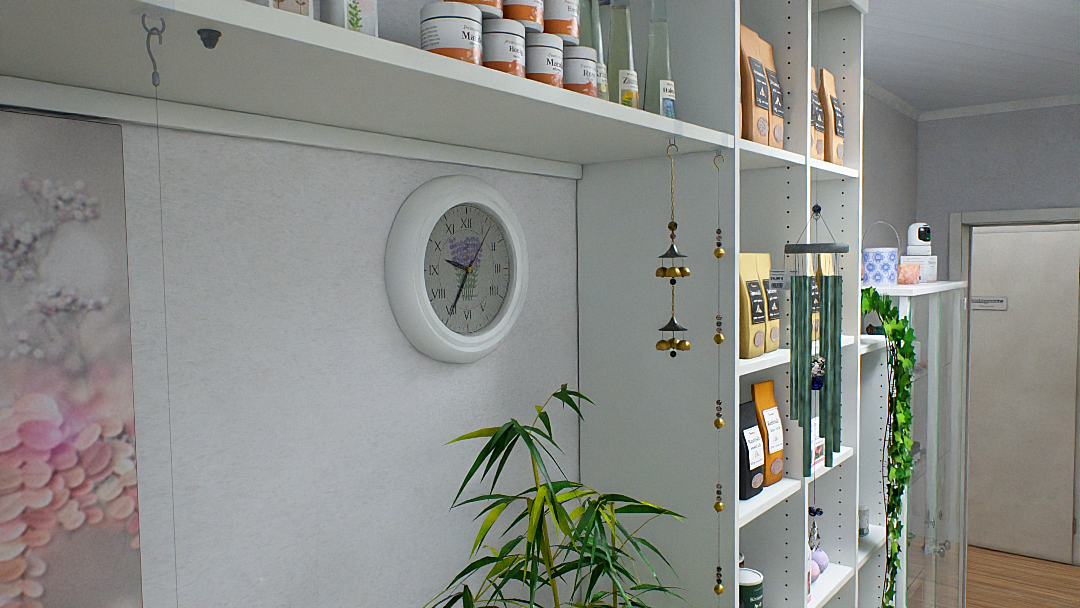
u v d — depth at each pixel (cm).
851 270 199.3
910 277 260.3
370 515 121.4
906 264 259.6
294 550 110.9
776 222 172.7
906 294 229.0
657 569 154.3
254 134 102.2
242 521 104.4
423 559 130.5
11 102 80.6
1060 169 346.7
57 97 83.9
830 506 205.8
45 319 82.2
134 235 92.5
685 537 150.0
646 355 153.2
